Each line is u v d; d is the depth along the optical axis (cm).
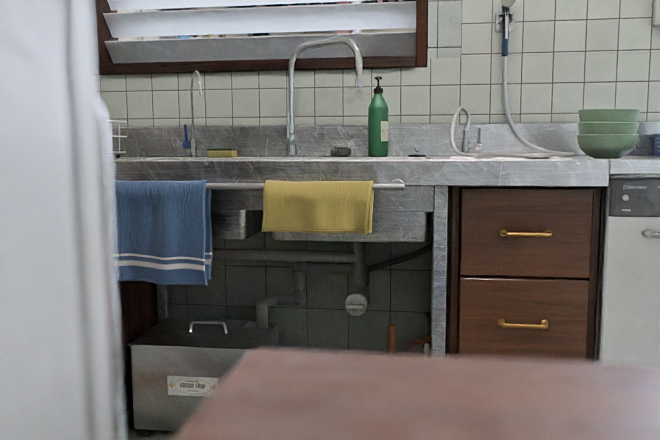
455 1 214.8
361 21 229.0
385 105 211.9
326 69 223.1
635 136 163.8
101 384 28.3
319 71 224.5
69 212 25.2
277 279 236.6
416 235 173.3
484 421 26.2
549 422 26.1
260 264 236.8
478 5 213.8
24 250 22.4
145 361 196.6
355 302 195.2
